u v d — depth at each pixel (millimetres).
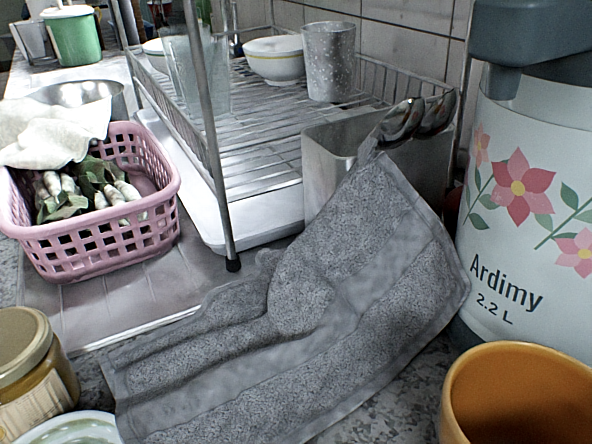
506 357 263
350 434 304
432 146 384
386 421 310
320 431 306
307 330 347
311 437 302
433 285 359
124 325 399
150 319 403
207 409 303
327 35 556
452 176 525
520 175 252
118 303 423
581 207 236
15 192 507
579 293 260
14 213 465
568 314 270
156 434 289
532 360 260
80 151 572
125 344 384
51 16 1172
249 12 1121
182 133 528
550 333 282
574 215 240
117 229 434
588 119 215
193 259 473
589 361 284
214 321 389
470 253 311
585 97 212
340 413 313
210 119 366
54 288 447
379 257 359
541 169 241
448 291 342
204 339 358
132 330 391
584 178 228
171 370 340
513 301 288
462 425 277
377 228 350
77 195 513
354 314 357
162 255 482
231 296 400
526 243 265
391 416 313
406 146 371
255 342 360
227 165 469
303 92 848
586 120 216
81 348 377
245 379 319
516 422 280
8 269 483
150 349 372
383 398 326
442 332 374
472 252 309
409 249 365
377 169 343
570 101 217
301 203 546
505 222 272
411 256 366
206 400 305
